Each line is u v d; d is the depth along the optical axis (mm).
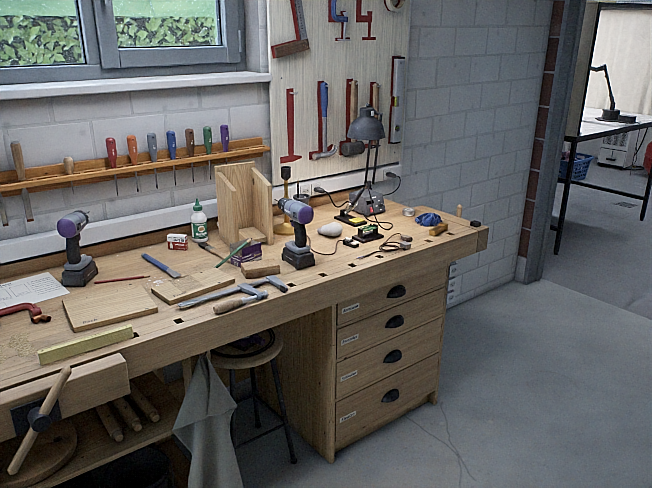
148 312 1648
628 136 6688
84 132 1914
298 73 2326
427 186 3089
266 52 2246
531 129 3537
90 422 1830
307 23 2282
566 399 2710
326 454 2318
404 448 2395
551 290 3802
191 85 2054
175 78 2043
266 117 2334
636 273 4064
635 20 4858
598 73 5215
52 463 1617
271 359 2135
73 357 1442
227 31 2207
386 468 2288
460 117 3086
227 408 1835
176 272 1894
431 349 2507
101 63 1970
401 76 2637
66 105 1855
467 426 2527
